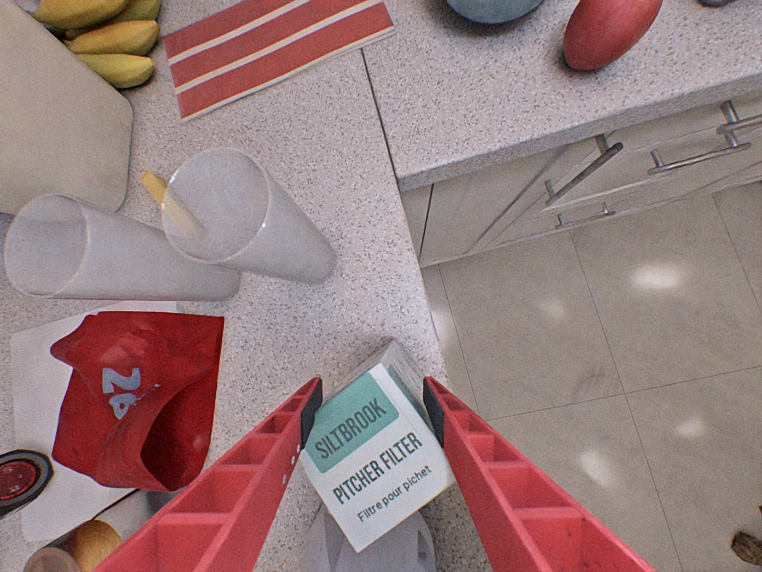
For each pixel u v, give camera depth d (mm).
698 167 595
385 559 186
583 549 54
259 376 275
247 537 58
